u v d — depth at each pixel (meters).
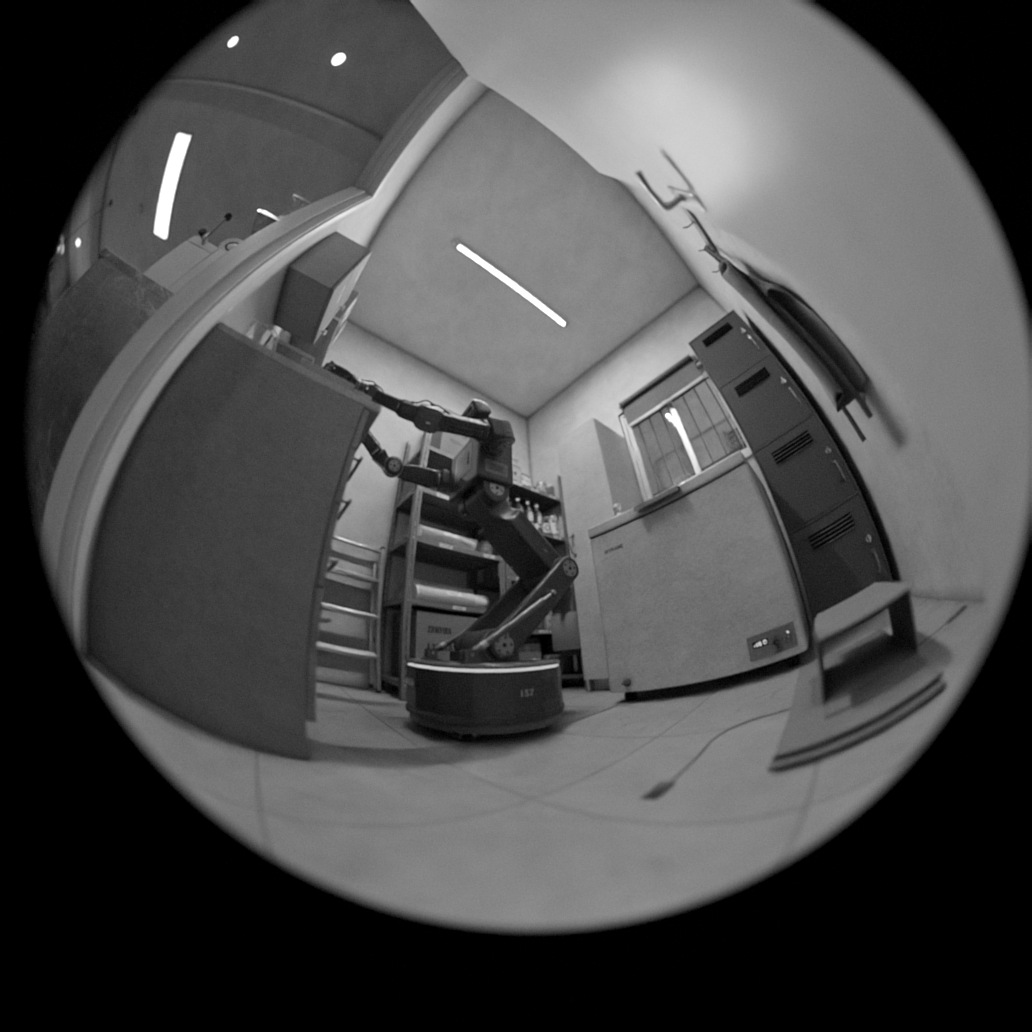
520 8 0.144
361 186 1.156
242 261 0.536
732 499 1.008
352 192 1.083
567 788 0.276
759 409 1.310
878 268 0.137
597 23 0.130
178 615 0.216
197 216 1.264
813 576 0.820
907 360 0.156
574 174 1.798
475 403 1.474
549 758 0.432
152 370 0.287
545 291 2.560
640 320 2.814
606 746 0.468
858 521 0.748
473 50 0.415
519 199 1.939
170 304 0.342
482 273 2.392
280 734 0.226
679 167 0.419
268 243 0.626
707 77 0.131
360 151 1.351
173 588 0.235
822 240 0.206
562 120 0.730
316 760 0.235
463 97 1.068
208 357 0.470
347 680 1.160
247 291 0.606
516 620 0.877
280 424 0.571
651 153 0.467
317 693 0.759
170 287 0.445
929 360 0.115
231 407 0.487
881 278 0.141
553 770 0.362
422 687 0.656
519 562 1.239
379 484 2.049
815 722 0.176
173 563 0.258
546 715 0.638
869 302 0.185
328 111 1.113
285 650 0.347
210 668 0.211
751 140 0.177
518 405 3.602
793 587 0.703
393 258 2.188
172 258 0.452
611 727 0.620
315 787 0.146
